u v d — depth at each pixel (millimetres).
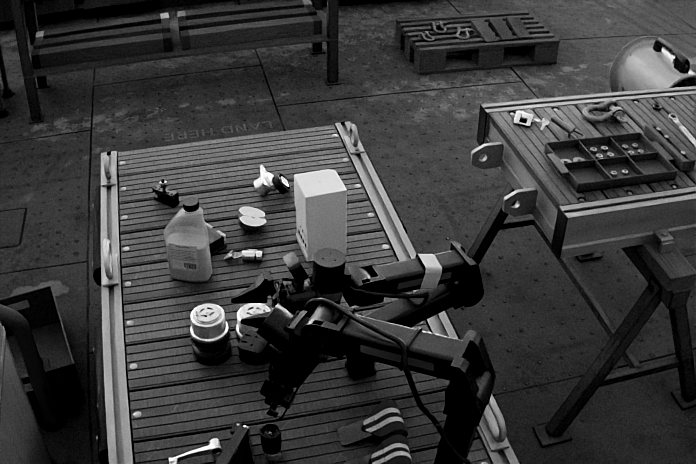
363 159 2523
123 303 1988
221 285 2047
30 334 2202
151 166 2481
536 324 2830
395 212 2305
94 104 4067
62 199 3389
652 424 2458
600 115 2488
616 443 2401
